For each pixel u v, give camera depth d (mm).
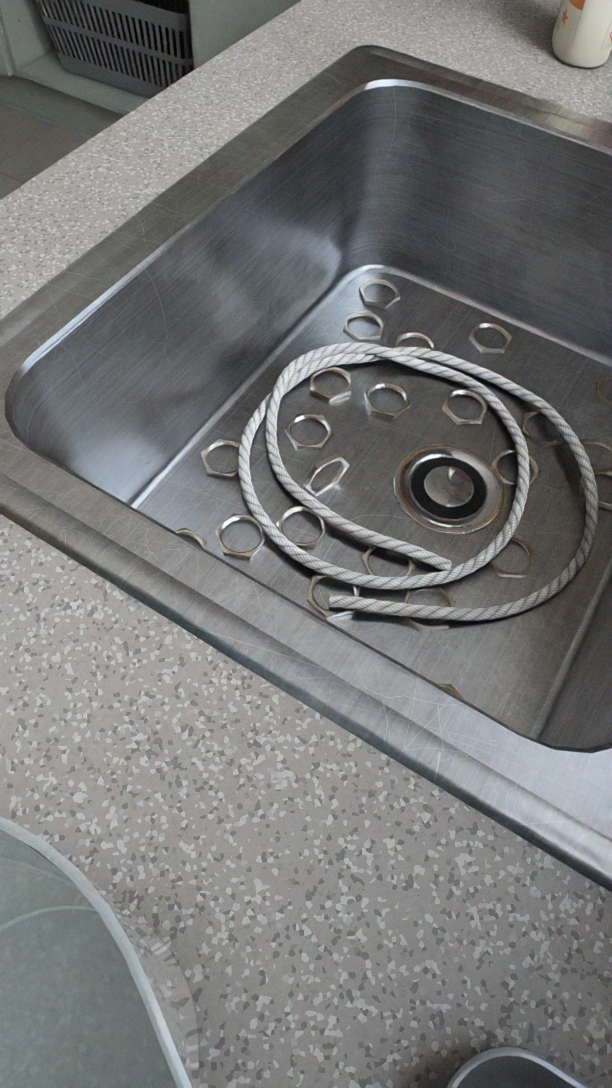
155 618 325
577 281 624
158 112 546
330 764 294
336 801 286
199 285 509
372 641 507
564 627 518
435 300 695
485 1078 230
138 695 306
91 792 285
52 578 334
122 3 1721
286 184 546
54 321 419
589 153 546
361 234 684
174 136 529
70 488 358
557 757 296
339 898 268
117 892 266
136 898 266
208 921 262
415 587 519
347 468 586
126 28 1779
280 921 263
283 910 265
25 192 488
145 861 272
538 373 649
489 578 537
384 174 642
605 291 617
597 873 272
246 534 550
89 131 2108
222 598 329
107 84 1979
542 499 576
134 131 531
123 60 1875
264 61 593
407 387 634
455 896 269
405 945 260
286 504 565
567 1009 251
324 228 630
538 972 257
